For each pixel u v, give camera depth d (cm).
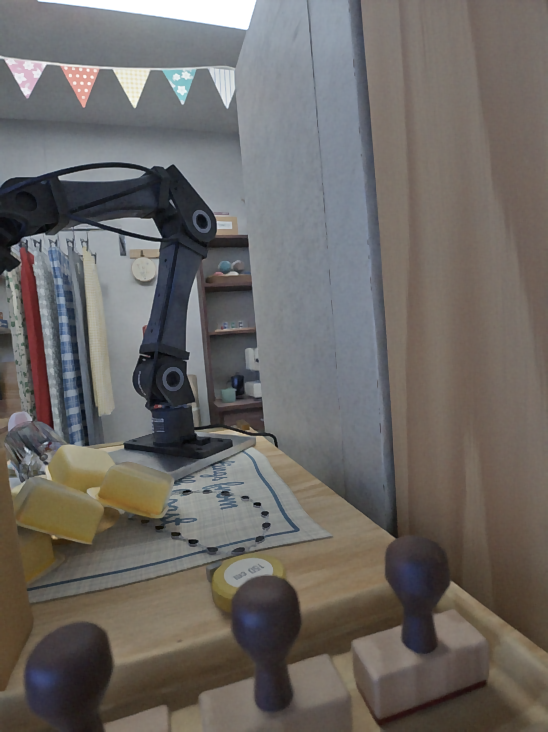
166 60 164.5
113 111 196.5
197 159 222.5
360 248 38.2
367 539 31.1
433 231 28.5
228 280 212.8
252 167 71.6
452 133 25.6
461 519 28.6
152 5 132.6
